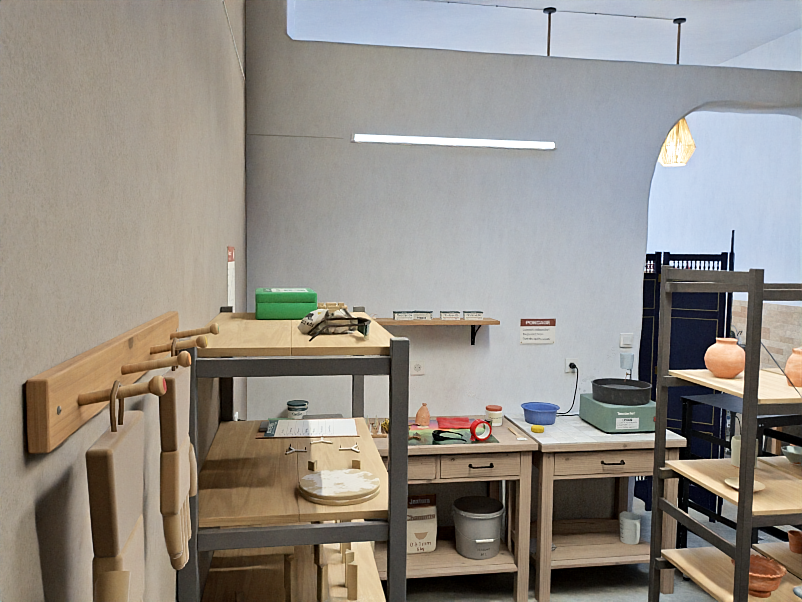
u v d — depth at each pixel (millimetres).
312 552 2100
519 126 3878
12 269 587
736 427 6747
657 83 3995
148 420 1150
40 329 653
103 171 872
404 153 3782
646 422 3578
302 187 3704
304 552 2112
